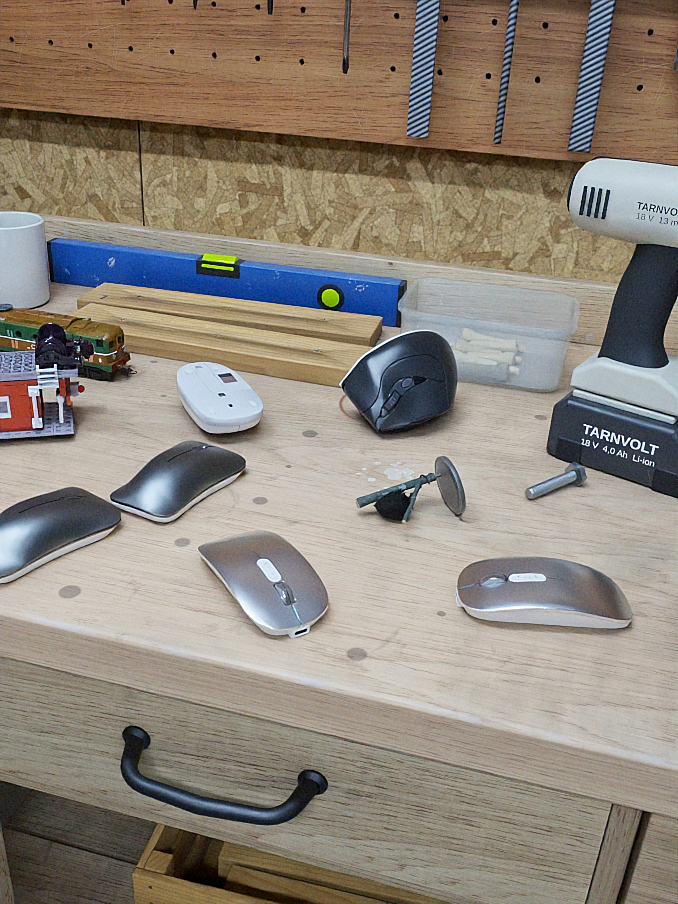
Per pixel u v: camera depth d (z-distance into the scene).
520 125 0.933
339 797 0.600
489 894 0.603
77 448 0.747
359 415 0.831
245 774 0.614
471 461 0.761
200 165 1.072
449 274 1.033
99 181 1.116
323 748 0.584
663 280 0.691
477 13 0.898
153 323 0.959
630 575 0.624
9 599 0.566
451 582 0.606
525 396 0.888
